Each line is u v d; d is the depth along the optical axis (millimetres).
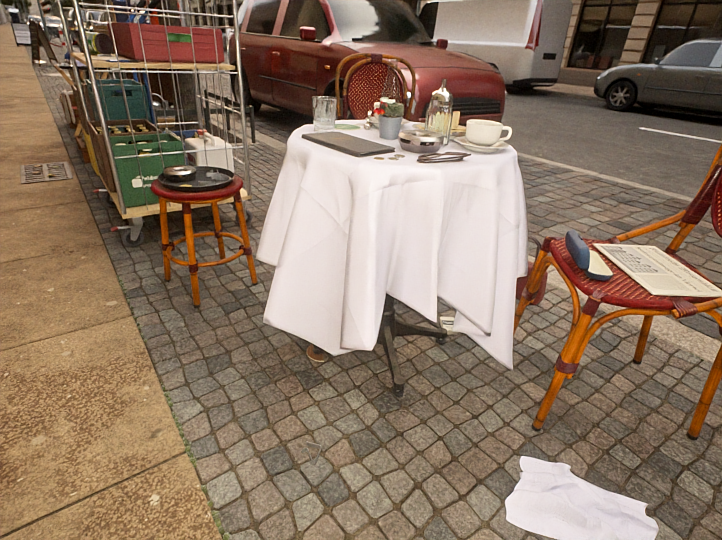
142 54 1842
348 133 1197
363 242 922
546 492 1001
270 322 1118
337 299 1159
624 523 981
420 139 997
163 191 1492
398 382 1279
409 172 890
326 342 1225
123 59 1871
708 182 1186
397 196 934
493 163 956
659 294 1029
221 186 1554
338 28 4062
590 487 1058
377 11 4376
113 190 2178
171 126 4714
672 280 1091
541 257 1362
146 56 1854
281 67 4648
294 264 1058
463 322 1115
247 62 5330
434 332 1511
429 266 950
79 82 2233
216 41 1992
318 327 1180
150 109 2615
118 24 1954
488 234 982
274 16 4783
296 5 4435
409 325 1480
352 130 1240
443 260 1078
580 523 959
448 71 3740
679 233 1267
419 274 992
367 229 908
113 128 2301
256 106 5735
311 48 4120
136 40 1809
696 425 1192
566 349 1092
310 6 4234
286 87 4658
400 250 1024
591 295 1028
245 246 1738
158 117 5081
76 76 2215
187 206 1498
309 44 4154
